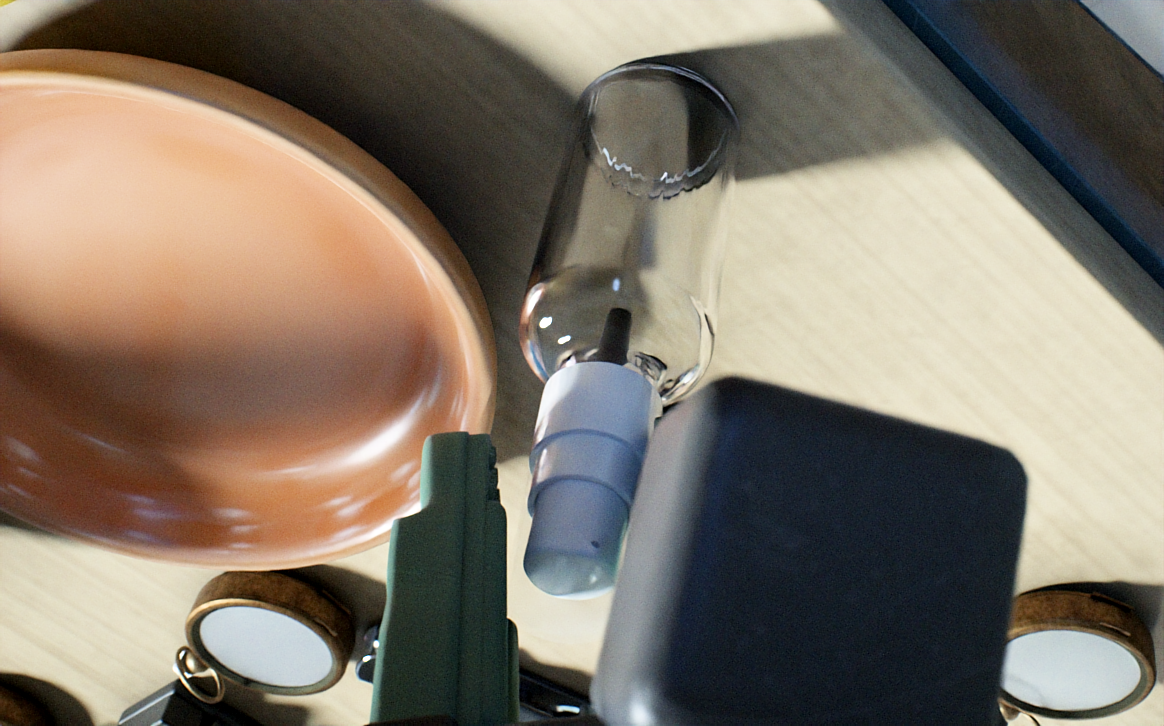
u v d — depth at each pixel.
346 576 0.460
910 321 0.378
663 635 0.099
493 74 0.345
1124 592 0.432
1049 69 0.402
